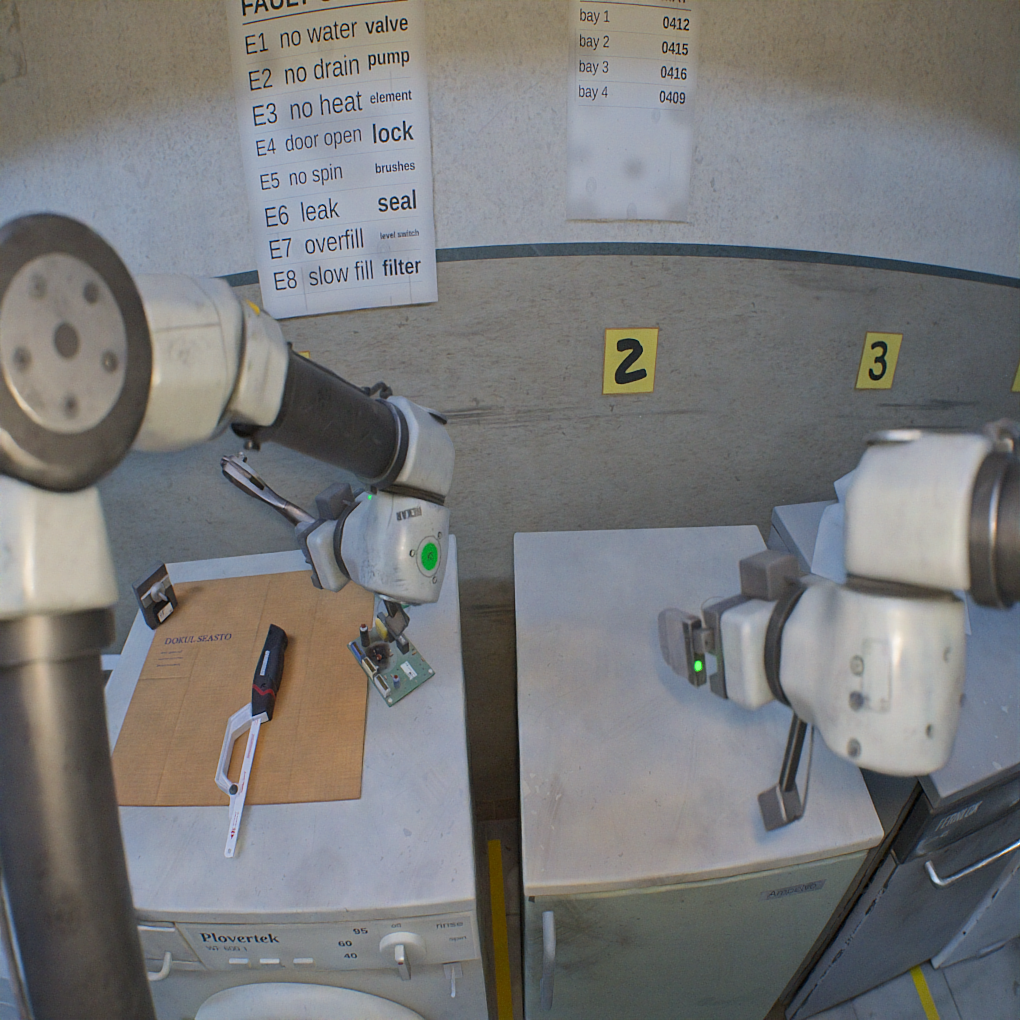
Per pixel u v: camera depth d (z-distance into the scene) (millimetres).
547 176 877
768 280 986
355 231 879
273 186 828
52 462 221
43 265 217
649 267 960
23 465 209
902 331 1053
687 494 1182
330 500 619
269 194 833
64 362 227
